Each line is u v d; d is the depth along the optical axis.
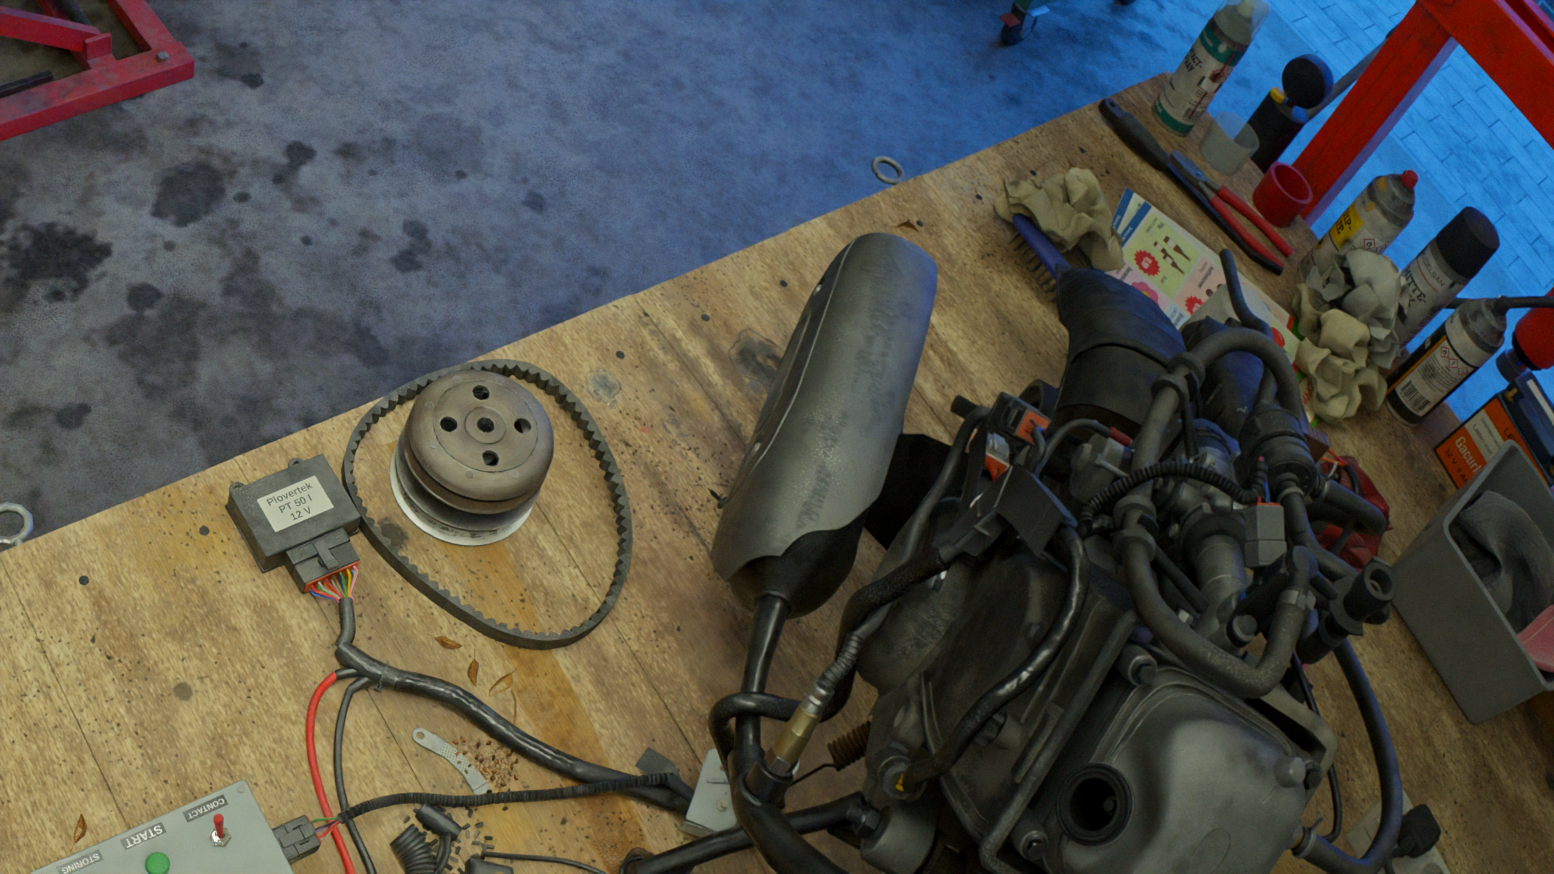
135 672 1.018
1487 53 0.983
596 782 0.940
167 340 2.199
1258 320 0.758
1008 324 1.131
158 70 2.438
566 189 2.320
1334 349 1.042
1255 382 0.735
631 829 0.934
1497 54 0.970
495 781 0.959
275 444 1.106
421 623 1.024
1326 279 1.107
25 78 2.422
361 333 2.188
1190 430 0.596
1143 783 0.494
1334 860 0.454
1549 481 0.882
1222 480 0.524
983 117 2.392
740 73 2.456
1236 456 0.597
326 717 0.992
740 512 0.876
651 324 1.147
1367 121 1.181
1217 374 0.751
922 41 2.502
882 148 2.353
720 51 2.487
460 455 0.998
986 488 0.708
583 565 1.039
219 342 2.192
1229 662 0.466
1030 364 1.108
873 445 0.847
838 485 0.833
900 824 0.673
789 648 0.992
